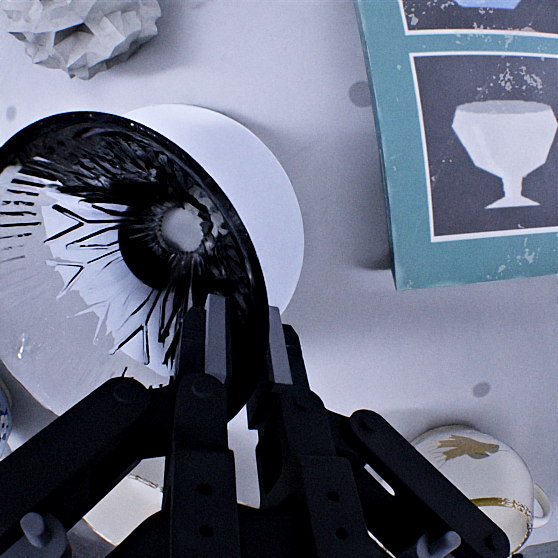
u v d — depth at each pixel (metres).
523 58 0.125
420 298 0.197
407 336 0.205
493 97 0.134
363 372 0.216
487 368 0.205
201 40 0.166
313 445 0.095
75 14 0.119
